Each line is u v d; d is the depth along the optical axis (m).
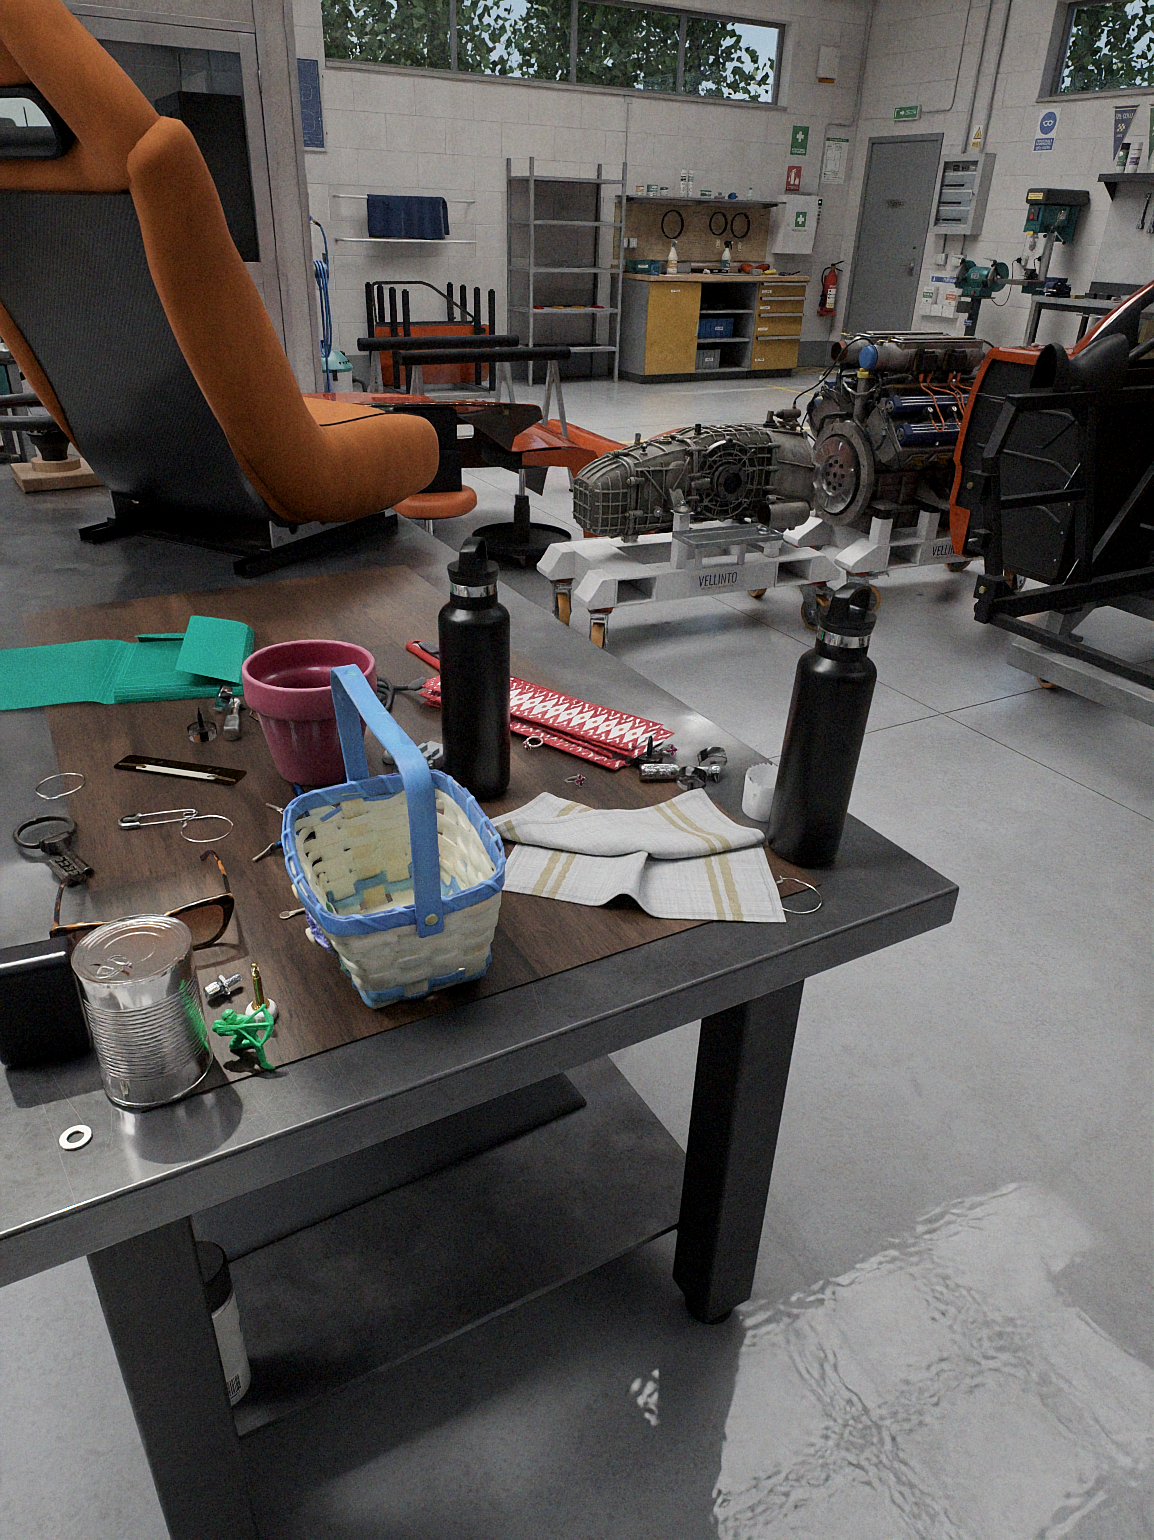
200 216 1.406
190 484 1.775
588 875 0.983
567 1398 1.311
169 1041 0.702
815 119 9.815
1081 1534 1.191
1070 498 2.887
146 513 1.992
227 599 1.647
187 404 1.629
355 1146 0.741
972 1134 1.713
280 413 1.649
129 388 1.665
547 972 0.858
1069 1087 1.814
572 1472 1.234
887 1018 1.959
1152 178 7.461
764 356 9.889
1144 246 7.821
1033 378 2.817
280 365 1.633
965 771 2.863
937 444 3.625
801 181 10.023
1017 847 2.517
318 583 1.731
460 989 0.836
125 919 0.727
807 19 9.355
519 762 1.185
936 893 0.981
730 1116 1.194
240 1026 0.744
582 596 3.400
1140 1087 1.819
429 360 5.139
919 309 9.766
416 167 8.286
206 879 0.961
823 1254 1.505
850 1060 1.857
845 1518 1.198
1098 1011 1.994
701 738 1.259
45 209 1.441
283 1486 1.211
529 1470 1.234
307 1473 1.224
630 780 1.155
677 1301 1.433
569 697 1.301
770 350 9.893
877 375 3.619
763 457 3.527
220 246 1.466
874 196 10.056
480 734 1.061
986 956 2.135
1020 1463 1.258
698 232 9.705
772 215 10.026
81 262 1.492
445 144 8.320
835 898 0.968
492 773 1.088
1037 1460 1.261
